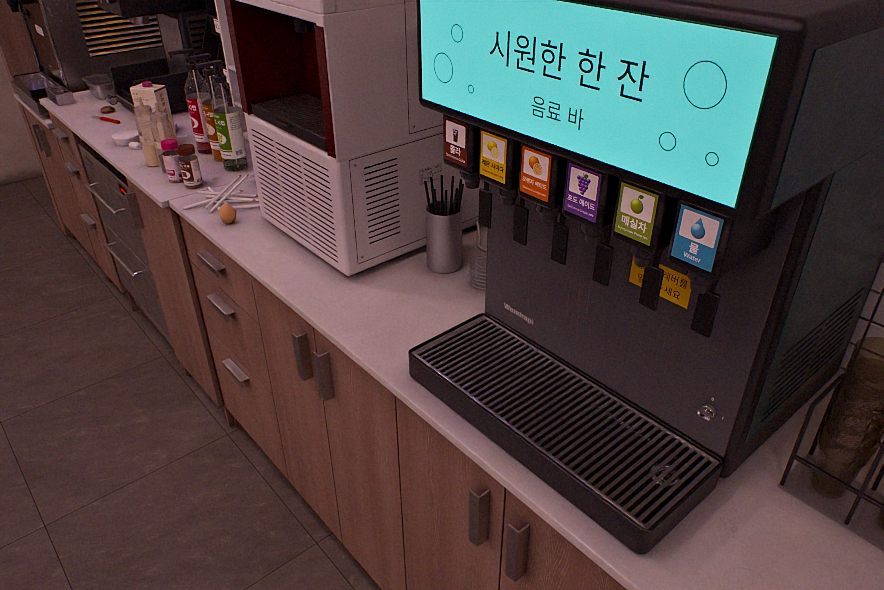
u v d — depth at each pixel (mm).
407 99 1433
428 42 942
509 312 1276
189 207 1870
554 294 1161
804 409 1180
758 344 890
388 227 1548
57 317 3008
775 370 947
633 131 736
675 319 980
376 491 1541
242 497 2150
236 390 2167
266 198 1723
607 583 972
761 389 944
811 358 1055
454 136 1012
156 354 2779
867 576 903
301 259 1633
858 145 785
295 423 1820
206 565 1941
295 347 1536
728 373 942
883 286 1151
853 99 714
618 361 1100
